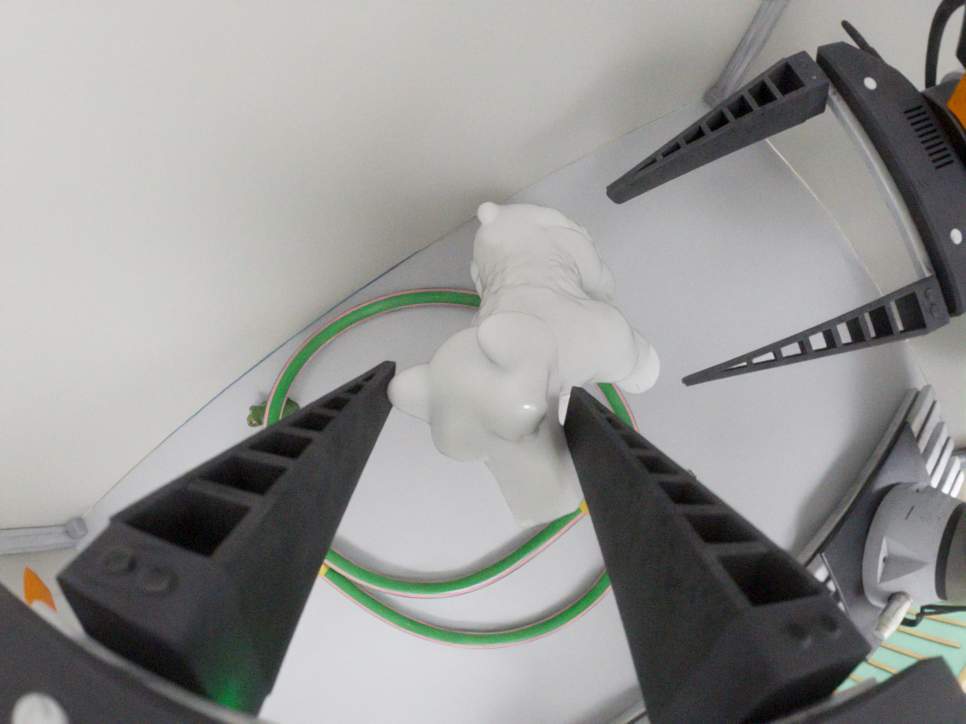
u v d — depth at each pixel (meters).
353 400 0.097
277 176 0.188
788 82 0.129
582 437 0.121
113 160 0.112
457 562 0.304
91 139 0.097
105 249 0.141
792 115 0.132
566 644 0.288
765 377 0.336
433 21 0.158
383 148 0.222
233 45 0.111
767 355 0.340
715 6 0.242
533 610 0.295
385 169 0.239
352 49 0.149
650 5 0.215
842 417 0.327
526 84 0.240
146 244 0.159
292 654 0.282
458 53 0.186
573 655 0.286
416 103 0.204
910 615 0.569
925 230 0.095
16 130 0.065
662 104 0.371
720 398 0.332
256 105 0.144
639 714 0.257
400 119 0.209
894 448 0.274
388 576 0.291
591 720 0.271
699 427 0.327
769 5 0.255
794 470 0.317
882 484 0.267
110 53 0.077
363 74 0.166
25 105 0.062
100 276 0.149
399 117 0.207
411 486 0.316
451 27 0.167
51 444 0.195
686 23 0.252
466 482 0.317
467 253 0.358
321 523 0.072
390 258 0.339
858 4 0.177
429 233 0.343
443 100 0.214
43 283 0.121
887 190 0.107
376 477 0.317
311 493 0.066
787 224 0.372
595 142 0.371
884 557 0.234
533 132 0.298
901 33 0.158
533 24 0.191
